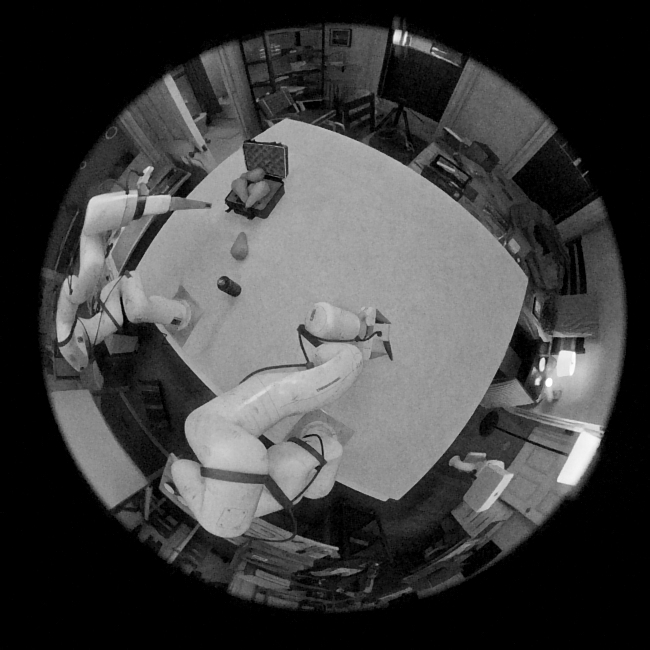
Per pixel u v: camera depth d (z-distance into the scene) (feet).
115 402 4.786
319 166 2.682
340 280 2.489
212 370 2.343
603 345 1.209
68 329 0.490
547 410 2.827
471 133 3.955
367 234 2.561
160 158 3.122
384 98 4.993
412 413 2.334
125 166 2.001
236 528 0.472
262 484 0.648
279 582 1.683
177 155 3.103
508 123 2.106
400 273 2.514
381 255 2.534
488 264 2.571
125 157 1.678
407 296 2.485
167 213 5.095
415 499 4.767
